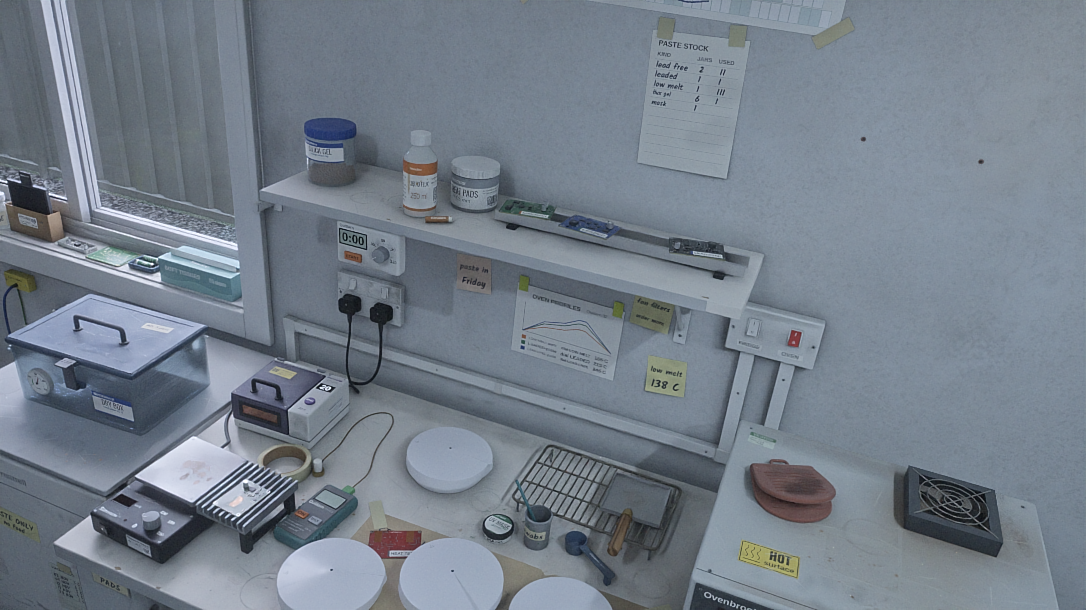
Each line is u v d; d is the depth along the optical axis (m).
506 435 1.613
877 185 1.206
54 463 1.430
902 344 1.289
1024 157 1.119
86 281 1.959
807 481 1.129
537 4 1.288
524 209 1.326
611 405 1.549
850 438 1.389
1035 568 1.052
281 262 1.719
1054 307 1.183
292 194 1.365
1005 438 1.288
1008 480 1.314
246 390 1.533
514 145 1.404
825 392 1.372
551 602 1.191
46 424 1.522
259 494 1.311
